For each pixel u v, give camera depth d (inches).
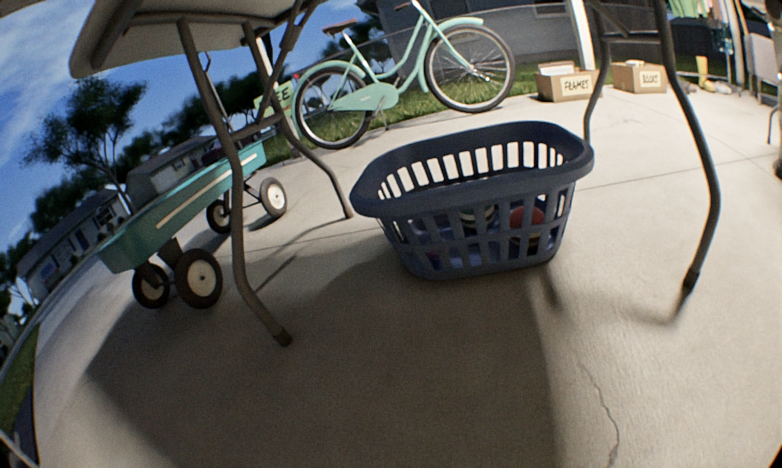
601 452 6.90
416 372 14.96
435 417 12.11
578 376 10.84
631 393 8.39
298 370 17.37
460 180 26.30
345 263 27.58
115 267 21.84
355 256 28.12
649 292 12.34
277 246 36.44
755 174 11.28
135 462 9.66
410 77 67.88
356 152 70.86
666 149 24.72
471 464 9.28
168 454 11.18
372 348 17.54
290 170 81.75
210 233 55.10
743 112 22.61
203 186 30.72
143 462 9.91
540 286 17.11
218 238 49.55
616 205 20.58
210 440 12.69
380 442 11.61
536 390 11.34
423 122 79.42
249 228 47.50
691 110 8.21
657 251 14.35
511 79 62.16
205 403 15.77
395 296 21.31
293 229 39.71
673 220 15.59
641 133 31.11
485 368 13.68
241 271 16.95
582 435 8.15
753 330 4.49
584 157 13.00
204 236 55.03
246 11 18.39
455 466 9.44
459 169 25.84
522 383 12.02
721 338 6.45
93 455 8.33
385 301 21.17
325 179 57.65
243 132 18.90
